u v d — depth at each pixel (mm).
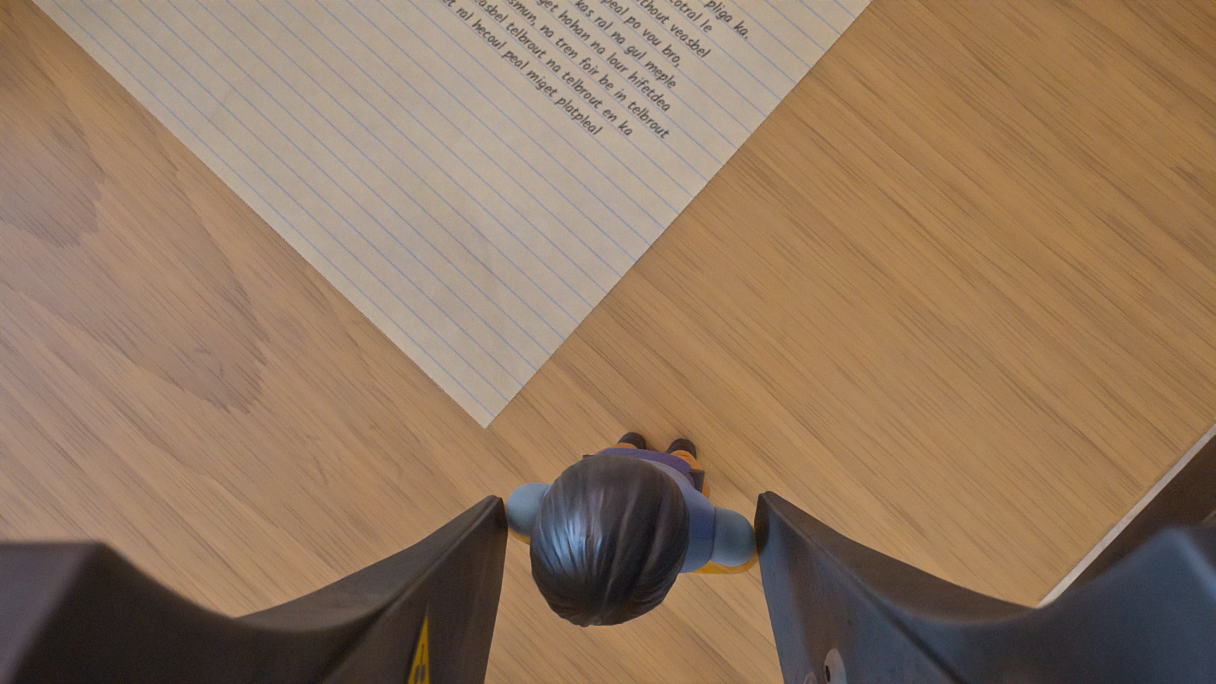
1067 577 825
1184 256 244
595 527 111
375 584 97
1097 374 246
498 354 264
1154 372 244
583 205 262
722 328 257
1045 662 55
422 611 100
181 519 275
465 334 265
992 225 249
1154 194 245
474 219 265
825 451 254
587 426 261
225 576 273
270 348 273
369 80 270
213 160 275
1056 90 248
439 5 267
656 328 259
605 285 261
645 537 112
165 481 276
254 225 274
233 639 57
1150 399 244
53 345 281
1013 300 248
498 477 264
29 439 281
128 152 279
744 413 256
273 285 273
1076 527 246
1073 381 246
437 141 267
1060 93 248
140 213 278
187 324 276
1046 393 247
